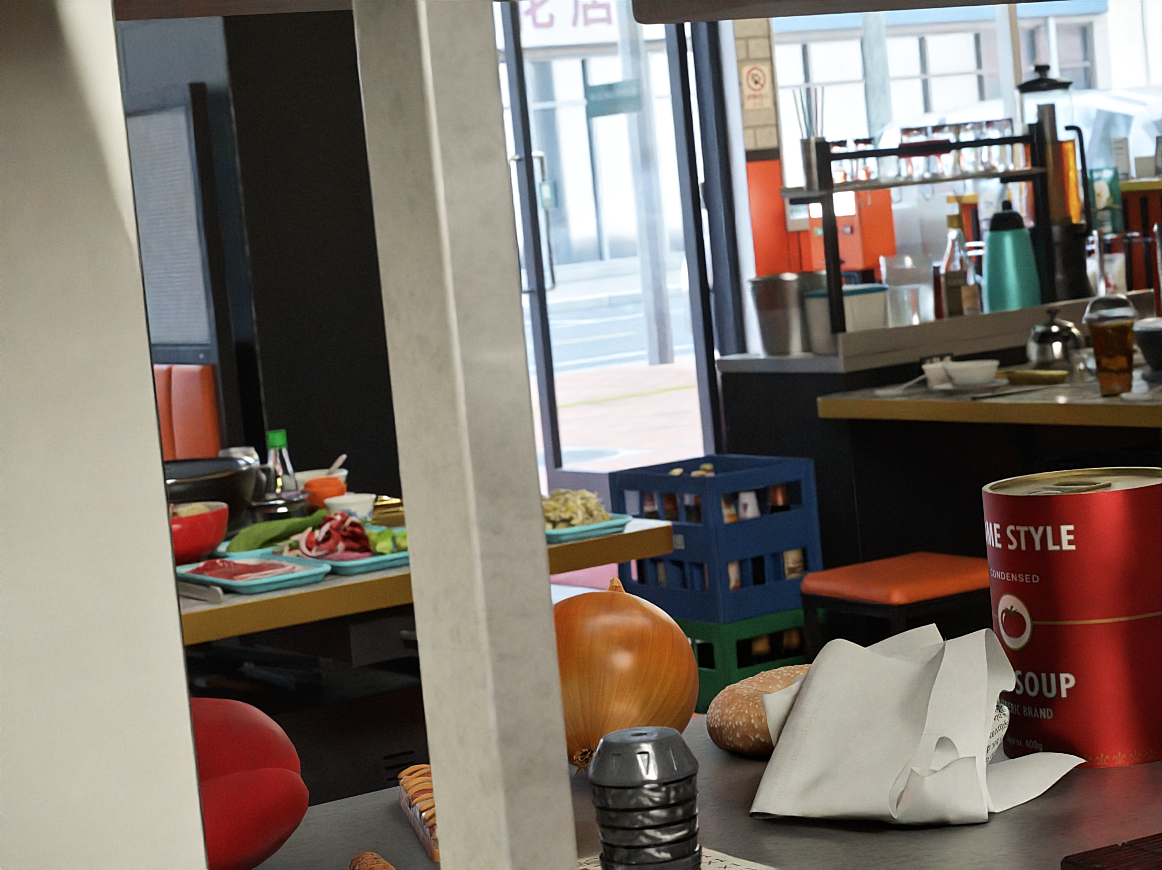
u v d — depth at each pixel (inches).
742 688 46.38
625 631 44.28
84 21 27.62
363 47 23.85
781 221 365.96
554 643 23.91
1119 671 42.23
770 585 220.16
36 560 27.46
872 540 224.38
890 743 40.31
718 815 41.72
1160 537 42.34
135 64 266.98
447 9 23.15
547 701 23.87
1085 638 42.24
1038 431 234.42
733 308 366.20
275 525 153.63
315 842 42.49
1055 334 218.18
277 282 253.99
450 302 23.25
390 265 23.96
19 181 27.27
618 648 44.11
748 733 45.25
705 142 366.17
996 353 231.53
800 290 230.83
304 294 255.59
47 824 27.59
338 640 140.43
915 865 37.69
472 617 23.57
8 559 27.30
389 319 24.09
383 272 24.08
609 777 28.67
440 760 24.36
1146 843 36.76
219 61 251.89
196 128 248.82
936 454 228.04
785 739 41.45
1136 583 42.17
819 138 223.60
